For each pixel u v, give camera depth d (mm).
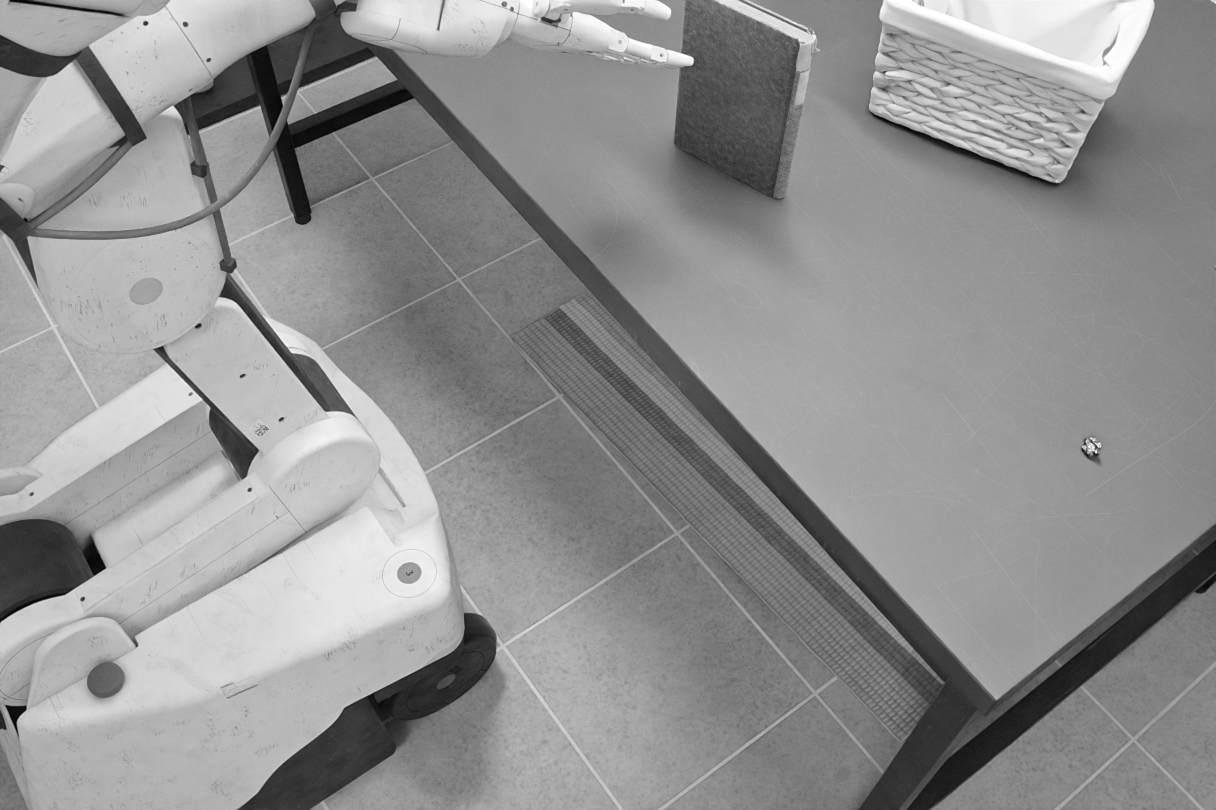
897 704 1661
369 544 1385
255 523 1324
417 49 866
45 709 1255
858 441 961
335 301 2103
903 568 892
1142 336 1034
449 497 1864
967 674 845
